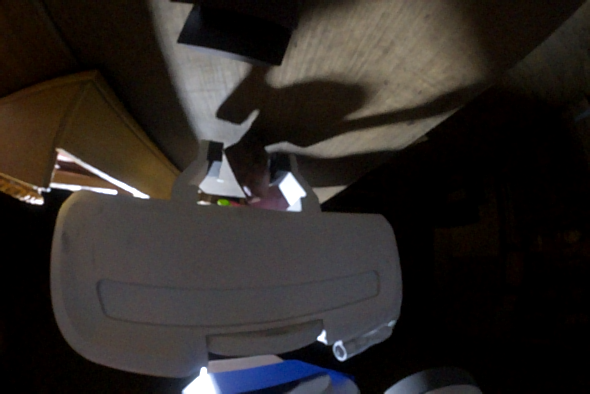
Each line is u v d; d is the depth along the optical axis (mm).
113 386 716
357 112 97
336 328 82
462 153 1602
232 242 82
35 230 1058
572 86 340
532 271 916
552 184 688
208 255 75
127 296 51
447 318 1871
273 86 83
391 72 68
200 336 56
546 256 802
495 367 737
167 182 161
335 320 84
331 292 94
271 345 56
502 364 703
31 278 746
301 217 106
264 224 94
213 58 65
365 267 109
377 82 75
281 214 101
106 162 73
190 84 78
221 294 71
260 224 93
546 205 736
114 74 60
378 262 115
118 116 76
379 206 2368
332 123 109
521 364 514
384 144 127
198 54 62
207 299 68
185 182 92
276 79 78
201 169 102
